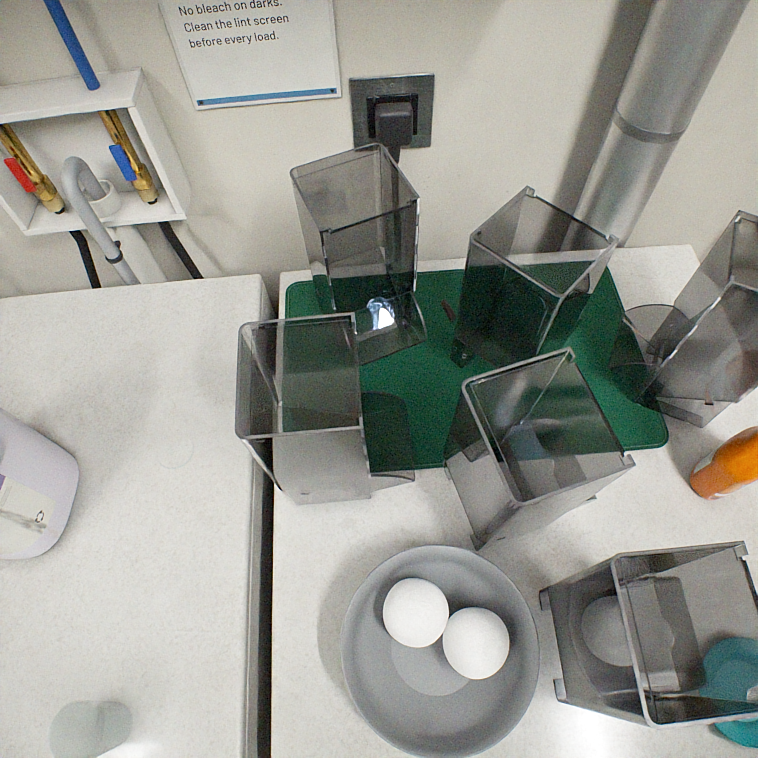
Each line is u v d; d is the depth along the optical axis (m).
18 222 0.743
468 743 0.475
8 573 0.613
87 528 0.639
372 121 0.718
